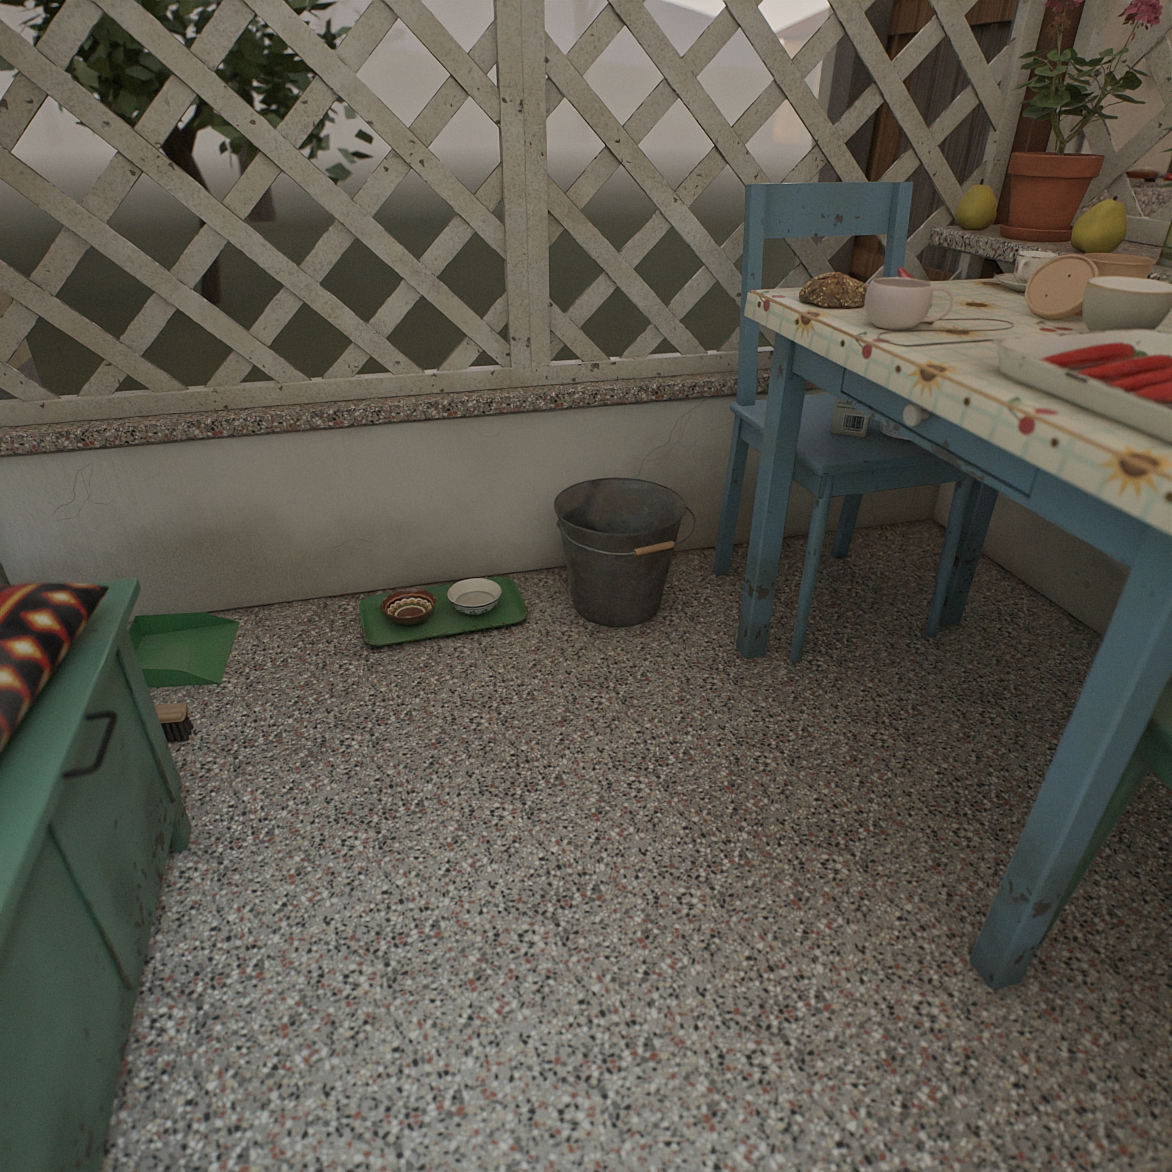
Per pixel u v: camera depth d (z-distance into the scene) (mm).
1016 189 1619
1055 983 1064
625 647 1725
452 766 1411
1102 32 1656
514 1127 910
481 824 1297
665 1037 1000
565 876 1210
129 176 1429
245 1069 963
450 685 1608
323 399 1700
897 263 1705
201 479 1673
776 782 1382
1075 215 1750
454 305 1684
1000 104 1776
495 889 1189
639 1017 1022
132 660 1098
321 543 1817
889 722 1519
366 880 1201
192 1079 952
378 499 1800
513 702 1564
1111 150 1664
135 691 1093
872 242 2789
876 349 1052
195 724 1501
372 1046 988
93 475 1612
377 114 1476
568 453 1868
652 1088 948
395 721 1513
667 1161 881
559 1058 977
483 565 1958
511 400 1751
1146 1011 1031
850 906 1167
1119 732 824
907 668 1666
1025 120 1780
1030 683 1624
